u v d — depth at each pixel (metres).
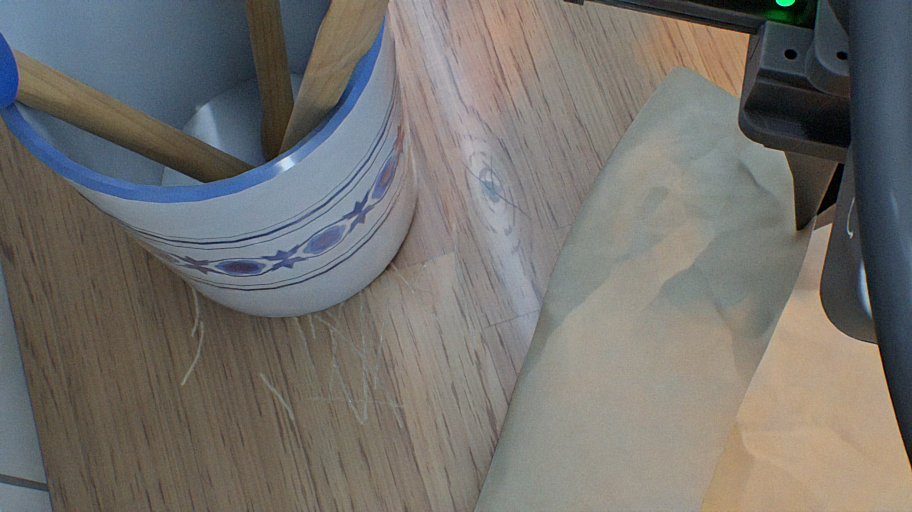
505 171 0.480
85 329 0.465
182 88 0.463
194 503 0.443
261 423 0.452
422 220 0.474
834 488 0.400
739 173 0.389
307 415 0.452
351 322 0.462
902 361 0.139
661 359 0.359
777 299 0.338
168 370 0.459
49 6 0.364
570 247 0.404
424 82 0.493
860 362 0.398
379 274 0.463
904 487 0.395
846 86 0.254
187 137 0.408
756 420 0.400
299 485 0.444
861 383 0.396
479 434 0.447
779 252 0.347
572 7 0.501
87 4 0.383
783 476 0.403
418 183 0.479
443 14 0.502
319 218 0.363
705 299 0.357
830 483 0.400
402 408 0.451
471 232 0.472
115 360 0.461
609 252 0.390
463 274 0.467
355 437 0.449
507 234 0.471
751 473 0.406
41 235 0.478
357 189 0.368
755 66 0.271
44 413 0.456
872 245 0.134
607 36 0.496
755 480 0.406
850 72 0.132
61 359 0.462
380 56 0.329
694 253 0.371
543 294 0.463
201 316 0.465
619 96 0.488
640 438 0.358
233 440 0.450
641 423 0.359
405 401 0.452
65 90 0.339
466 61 0.495
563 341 0.388
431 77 0.493
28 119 0.329
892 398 0.145
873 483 0.397
